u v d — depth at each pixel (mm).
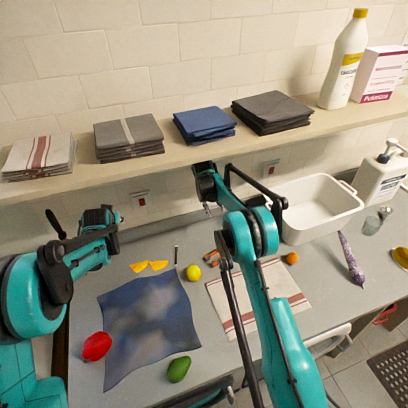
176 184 1126
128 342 902
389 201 1387
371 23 950
